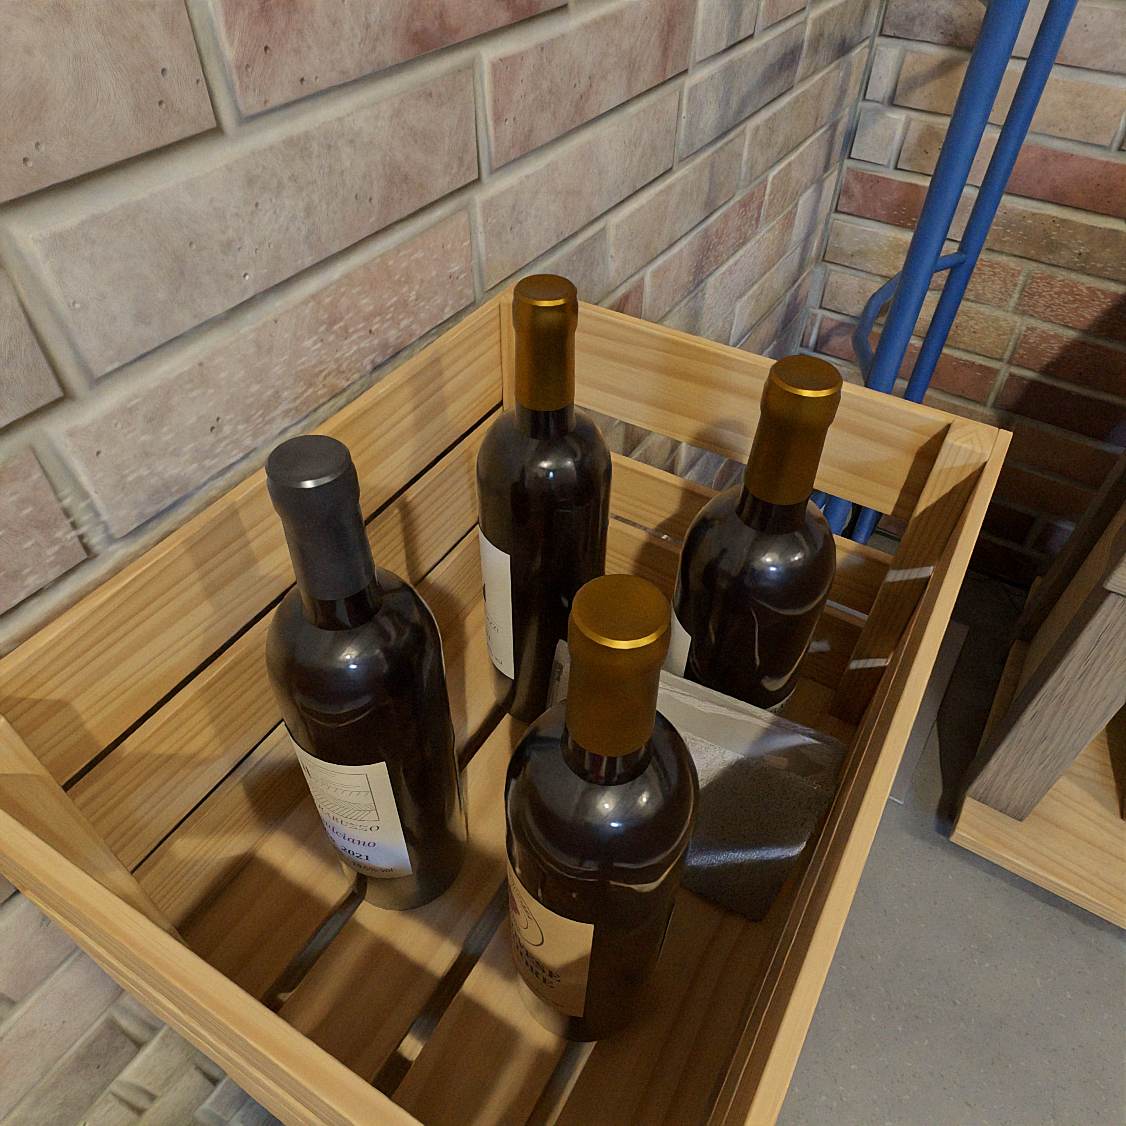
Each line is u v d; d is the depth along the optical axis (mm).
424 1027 657
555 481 417
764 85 789
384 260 442
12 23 259
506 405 553
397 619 338
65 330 314
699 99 683
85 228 304
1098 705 843
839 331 1268
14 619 344
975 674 1233
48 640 315
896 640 506
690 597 402
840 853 272
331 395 447
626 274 696
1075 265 1046
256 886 486
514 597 476
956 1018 903
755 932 474
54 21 268
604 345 509
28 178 279
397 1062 639
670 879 311
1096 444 1165
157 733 386
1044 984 929
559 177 555
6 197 276
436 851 442
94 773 366
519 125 494
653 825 284
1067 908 990
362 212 417
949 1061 873
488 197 500
